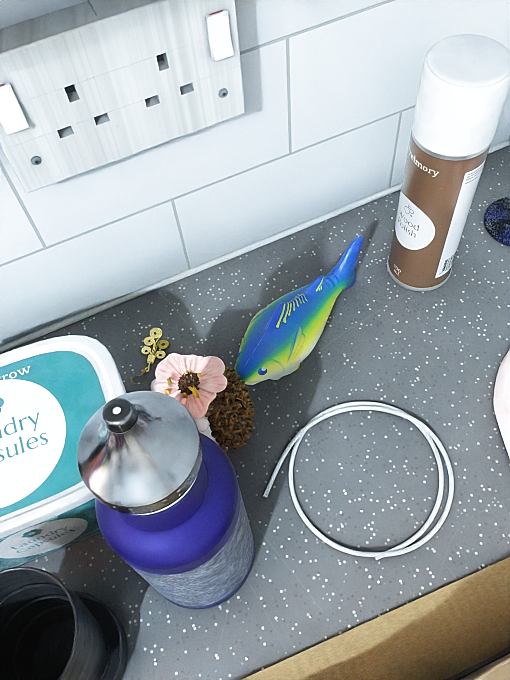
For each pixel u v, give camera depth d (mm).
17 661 387
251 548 404
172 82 377
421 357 503
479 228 565
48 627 416
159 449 255
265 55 421
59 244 473
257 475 462
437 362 499
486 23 484
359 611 411
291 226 575
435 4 449
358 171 555
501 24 491
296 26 414
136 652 408
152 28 345
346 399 489
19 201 428
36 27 336
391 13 439
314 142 504
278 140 486
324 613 412
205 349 521
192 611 418
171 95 383
